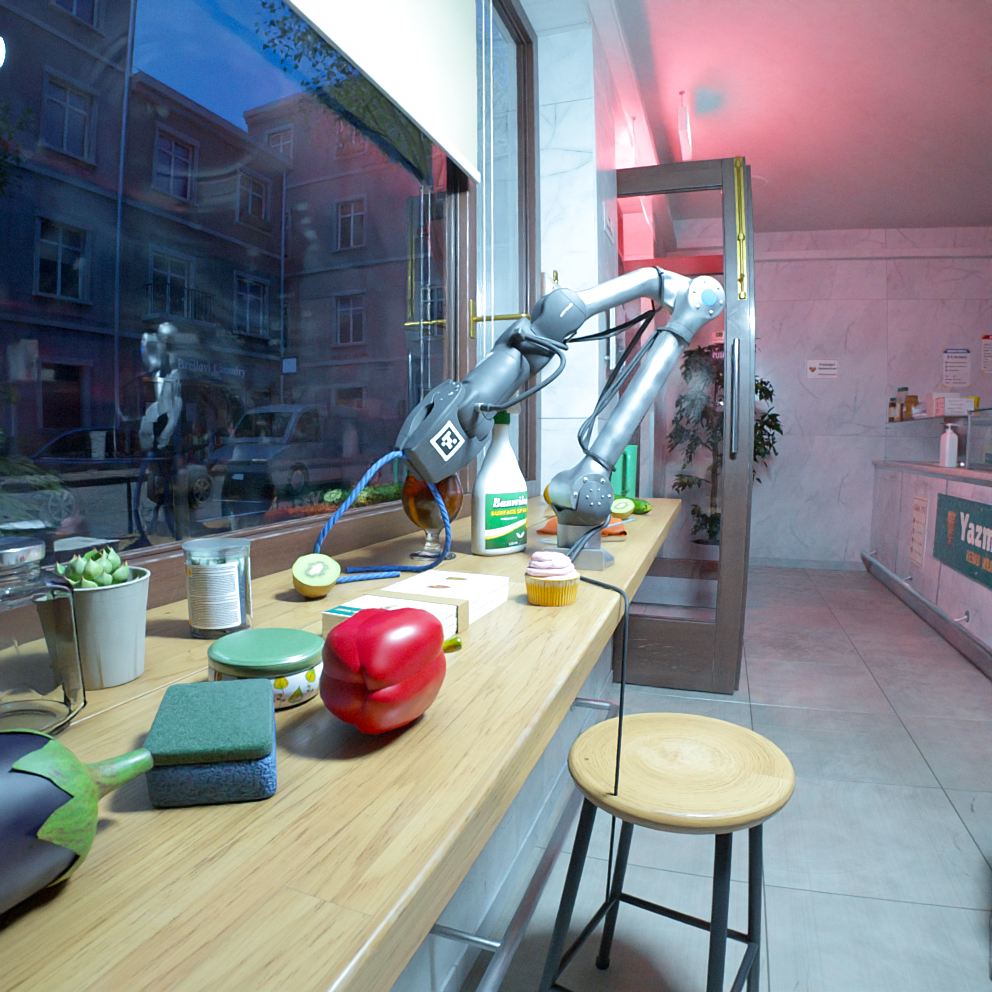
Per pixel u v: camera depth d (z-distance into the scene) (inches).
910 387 175.65
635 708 91.89
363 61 36.43
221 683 14.70
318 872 9.67
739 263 88.34
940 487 123.41
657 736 35.25
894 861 51.84
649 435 150.59
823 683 97.70
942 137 114.82
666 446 189.50
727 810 27.12
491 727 15.39
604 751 33.64
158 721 12.40
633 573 33.88
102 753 13.20
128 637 17.34
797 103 108.95
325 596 28.77
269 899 8.92
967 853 51.42
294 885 9.30
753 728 83.14
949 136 114.00
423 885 9.63
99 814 10.81
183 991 6.96
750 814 26.97
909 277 172.28
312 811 11.50
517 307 80.23
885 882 49.13
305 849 10.28
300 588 27.65
